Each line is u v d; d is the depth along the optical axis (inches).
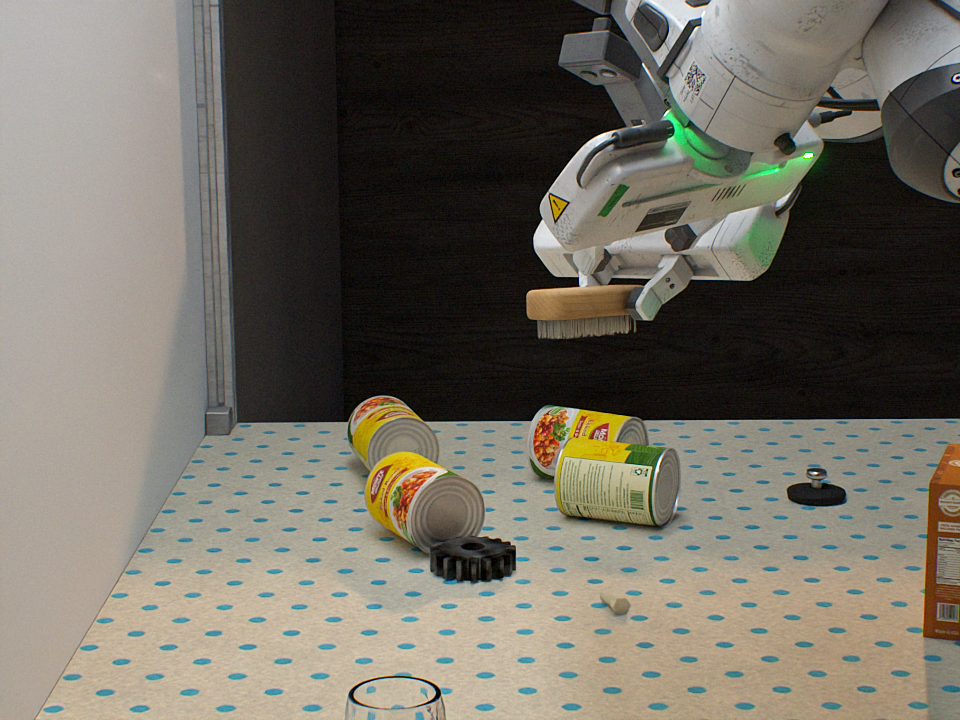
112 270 65.72
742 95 44.35
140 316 70.81
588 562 67.95
